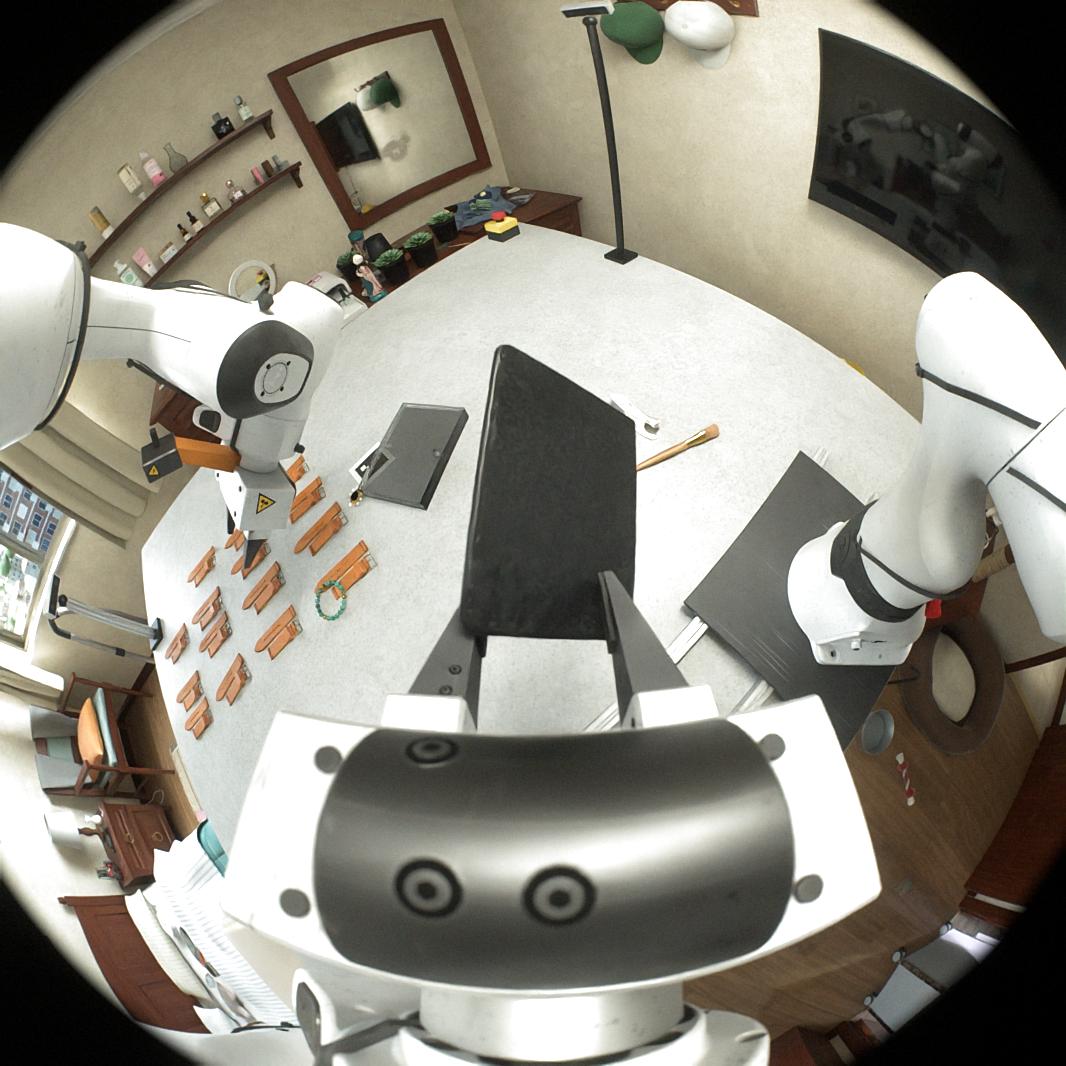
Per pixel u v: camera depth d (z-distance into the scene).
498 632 0.115
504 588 0.118
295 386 0.289
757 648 0.372
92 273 0.473
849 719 0.305
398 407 0.671
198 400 0.244
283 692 0.491
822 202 0.533
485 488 0.119
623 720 0.101
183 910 0.487
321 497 0.620
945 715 0.744
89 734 0.888
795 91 0.311
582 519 0.145
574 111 0.826
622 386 0.586
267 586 0.576
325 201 0.985
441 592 0.507
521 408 0.133
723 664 0.397
